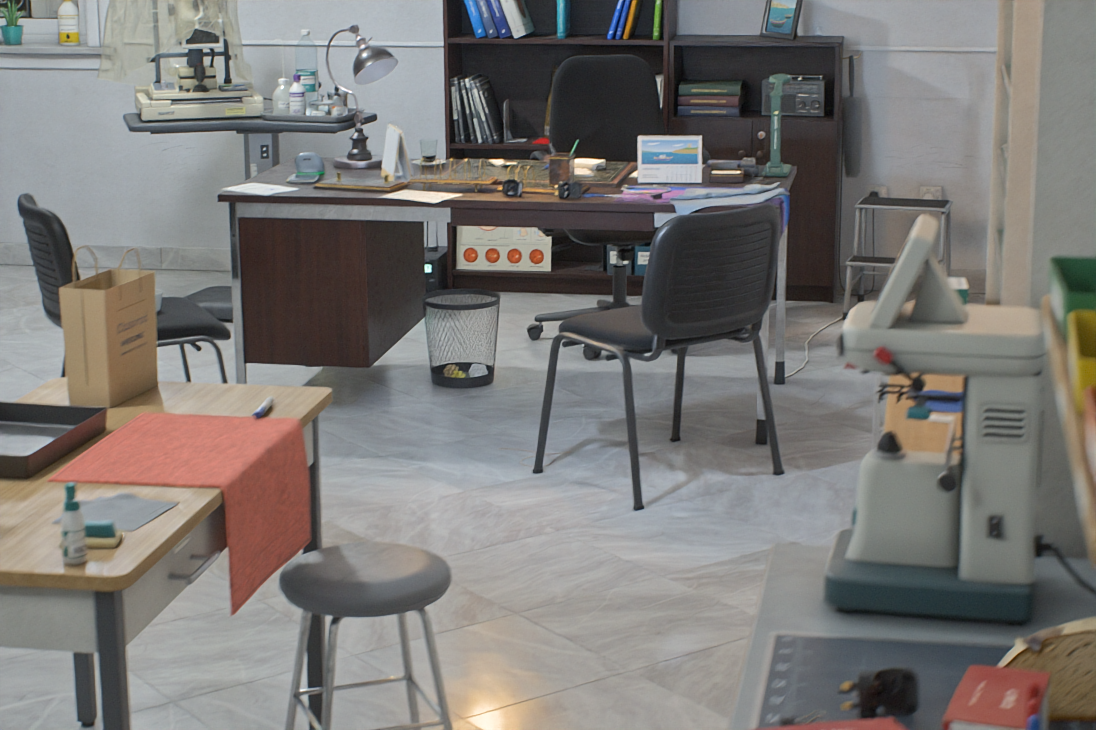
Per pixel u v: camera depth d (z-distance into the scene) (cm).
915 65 855.6
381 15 890.5
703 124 844.6
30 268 938.1
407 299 718.7
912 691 230.6
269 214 665.5
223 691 465.9
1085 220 272.9
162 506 349.0
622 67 793.5
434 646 403.8
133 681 471.8
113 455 377.4
